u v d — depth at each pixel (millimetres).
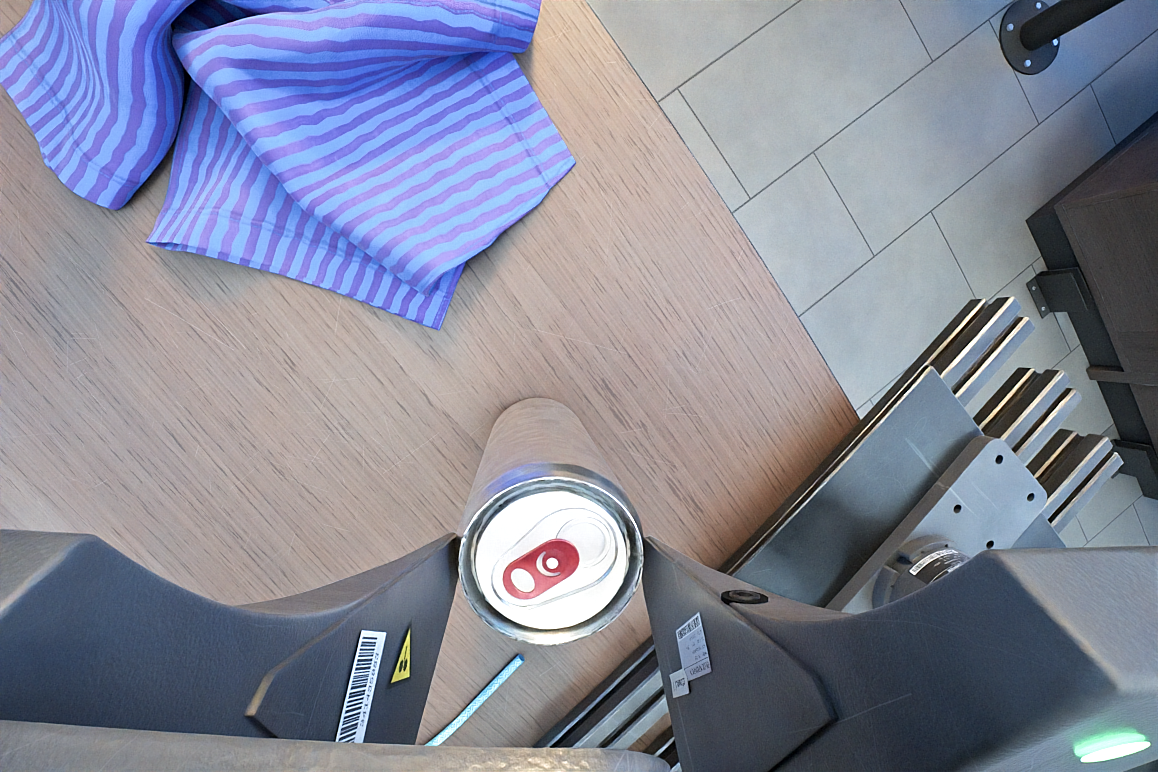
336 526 262
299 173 208
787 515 255
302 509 259
